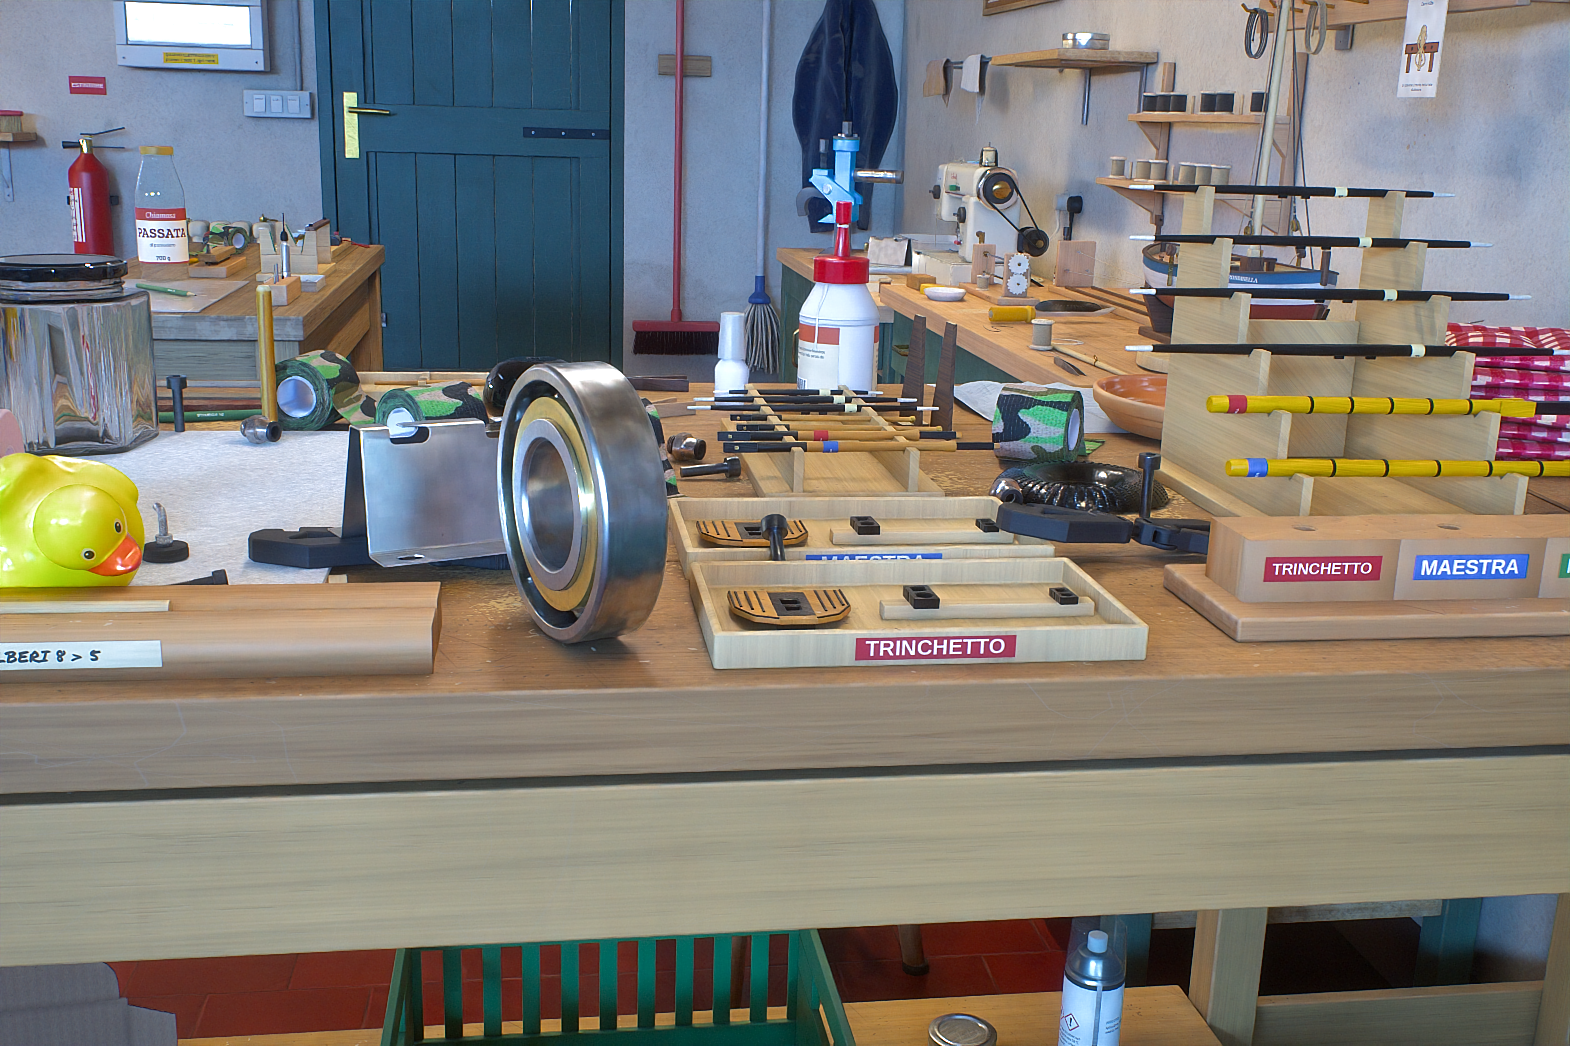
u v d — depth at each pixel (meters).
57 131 4.543
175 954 0.634
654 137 4.794
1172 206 2.778
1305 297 0.966
